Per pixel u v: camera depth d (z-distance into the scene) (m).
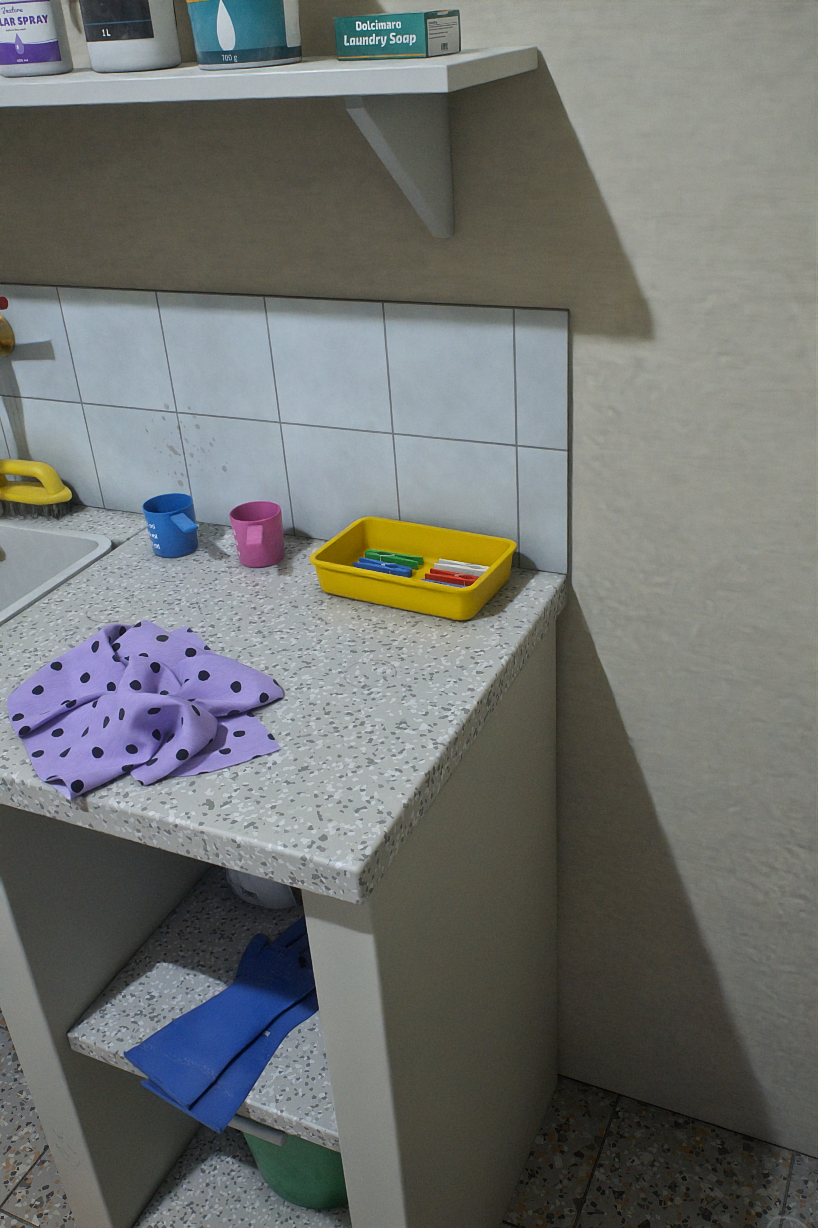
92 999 1.333
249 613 1.247
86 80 1.004
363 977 0.980
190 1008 1.314
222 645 1.189
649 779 1.375
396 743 1.014
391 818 0.923
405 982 1.030
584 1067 1.677
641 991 1.552
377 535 1.345
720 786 1.336
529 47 1.014
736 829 1.356
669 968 1.510
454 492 1.289
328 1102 1.191
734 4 0.953
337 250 1.215
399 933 0.997
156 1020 1.302
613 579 1.264
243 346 1.315
